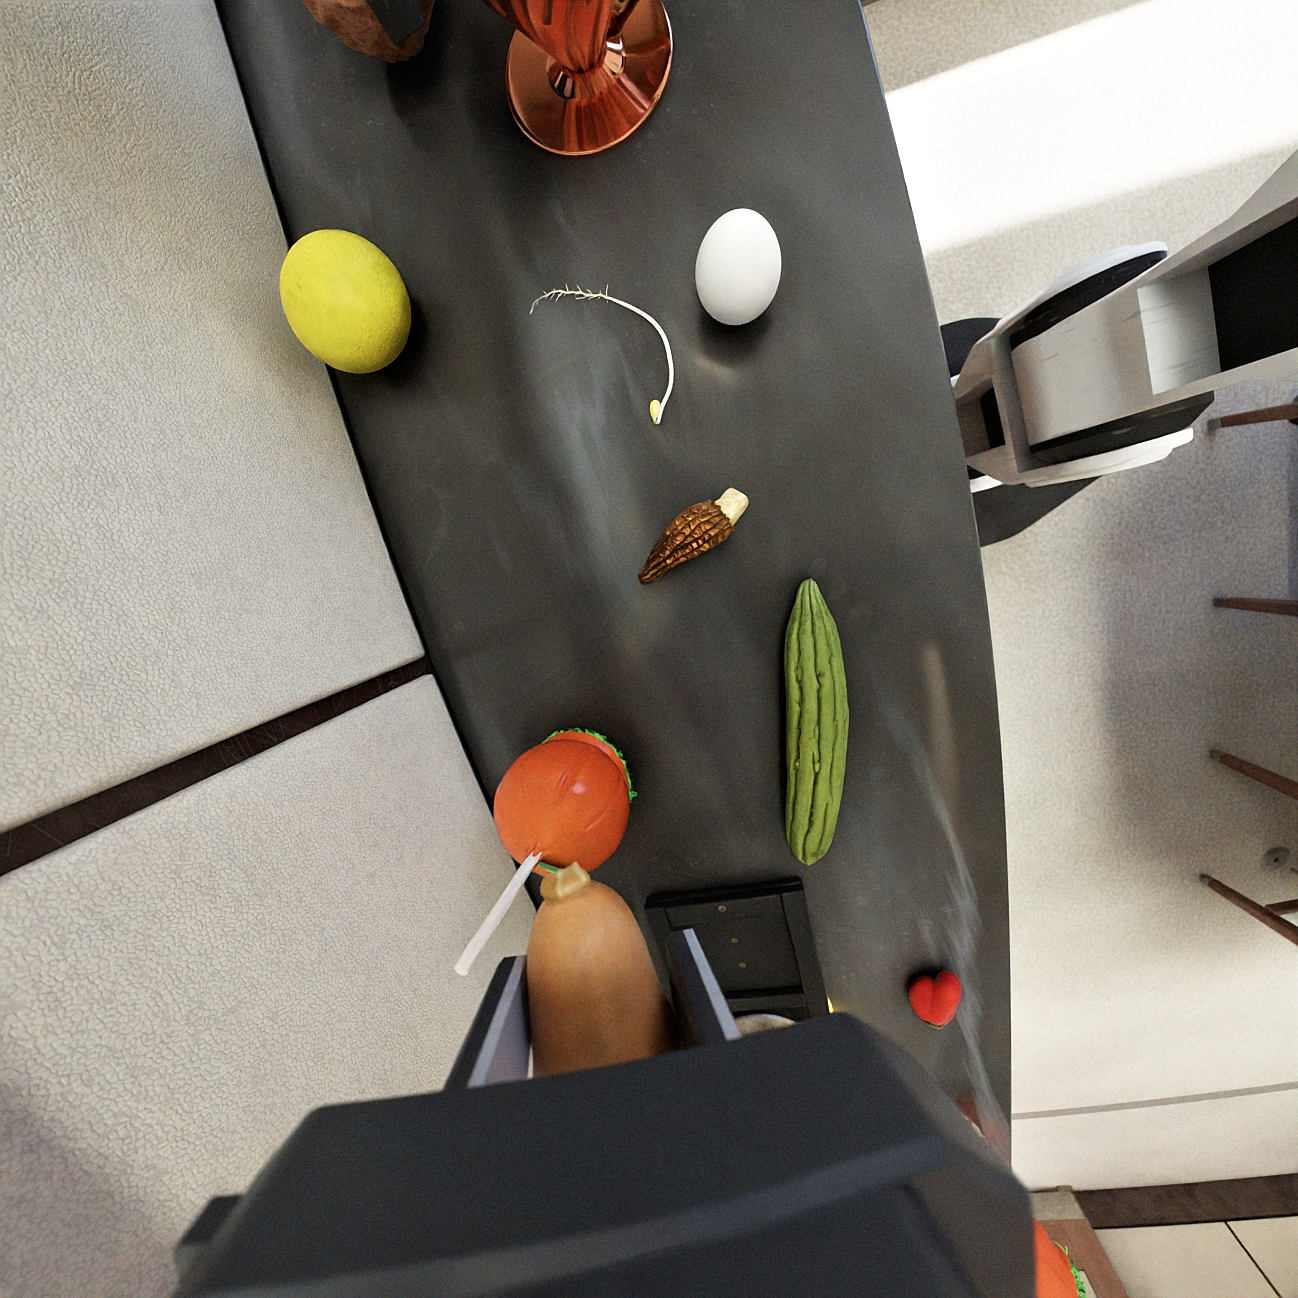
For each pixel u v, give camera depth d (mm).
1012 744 1066
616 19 188
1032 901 1166
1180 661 944
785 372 224
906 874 286
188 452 166
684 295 222
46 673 113
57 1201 86
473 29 201
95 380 137
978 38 718
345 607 234
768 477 239
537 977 98
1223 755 947
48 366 124
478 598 286
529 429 254
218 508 175
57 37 134
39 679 111
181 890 132
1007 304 835
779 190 201
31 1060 90
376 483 278
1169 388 282
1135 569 916
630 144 206
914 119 775
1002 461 479
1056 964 1205
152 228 163
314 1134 50
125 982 112
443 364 252
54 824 111
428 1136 50
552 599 278
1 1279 74
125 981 112
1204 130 689
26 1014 92
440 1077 206
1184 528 875
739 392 231
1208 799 1009
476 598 286
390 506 281
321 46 214
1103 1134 1357
